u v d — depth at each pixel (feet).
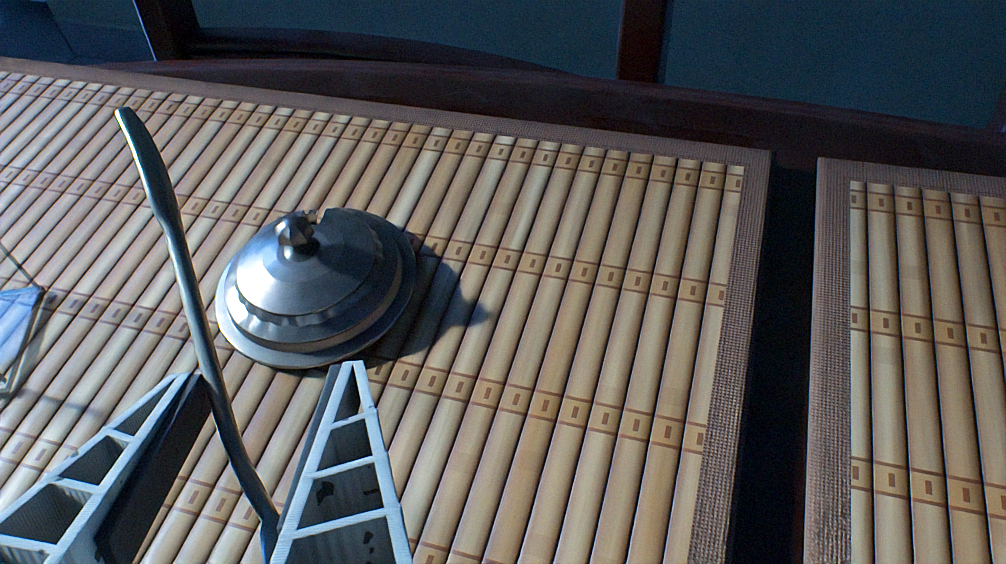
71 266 1.106
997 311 0.921
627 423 0.871
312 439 0.327
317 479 0.296
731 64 4.293
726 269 0.997
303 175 1.186
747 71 4.294
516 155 1.172
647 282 0.995
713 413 0.869
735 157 1.127
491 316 0.983
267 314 0.947
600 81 1.341
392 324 0.969
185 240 0.413
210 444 0.901
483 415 0.894
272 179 1.187
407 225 1.098
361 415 0.332
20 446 0.923
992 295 0.936
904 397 0.861
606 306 0.977
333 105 1.291
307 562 0.274
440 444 0.875
